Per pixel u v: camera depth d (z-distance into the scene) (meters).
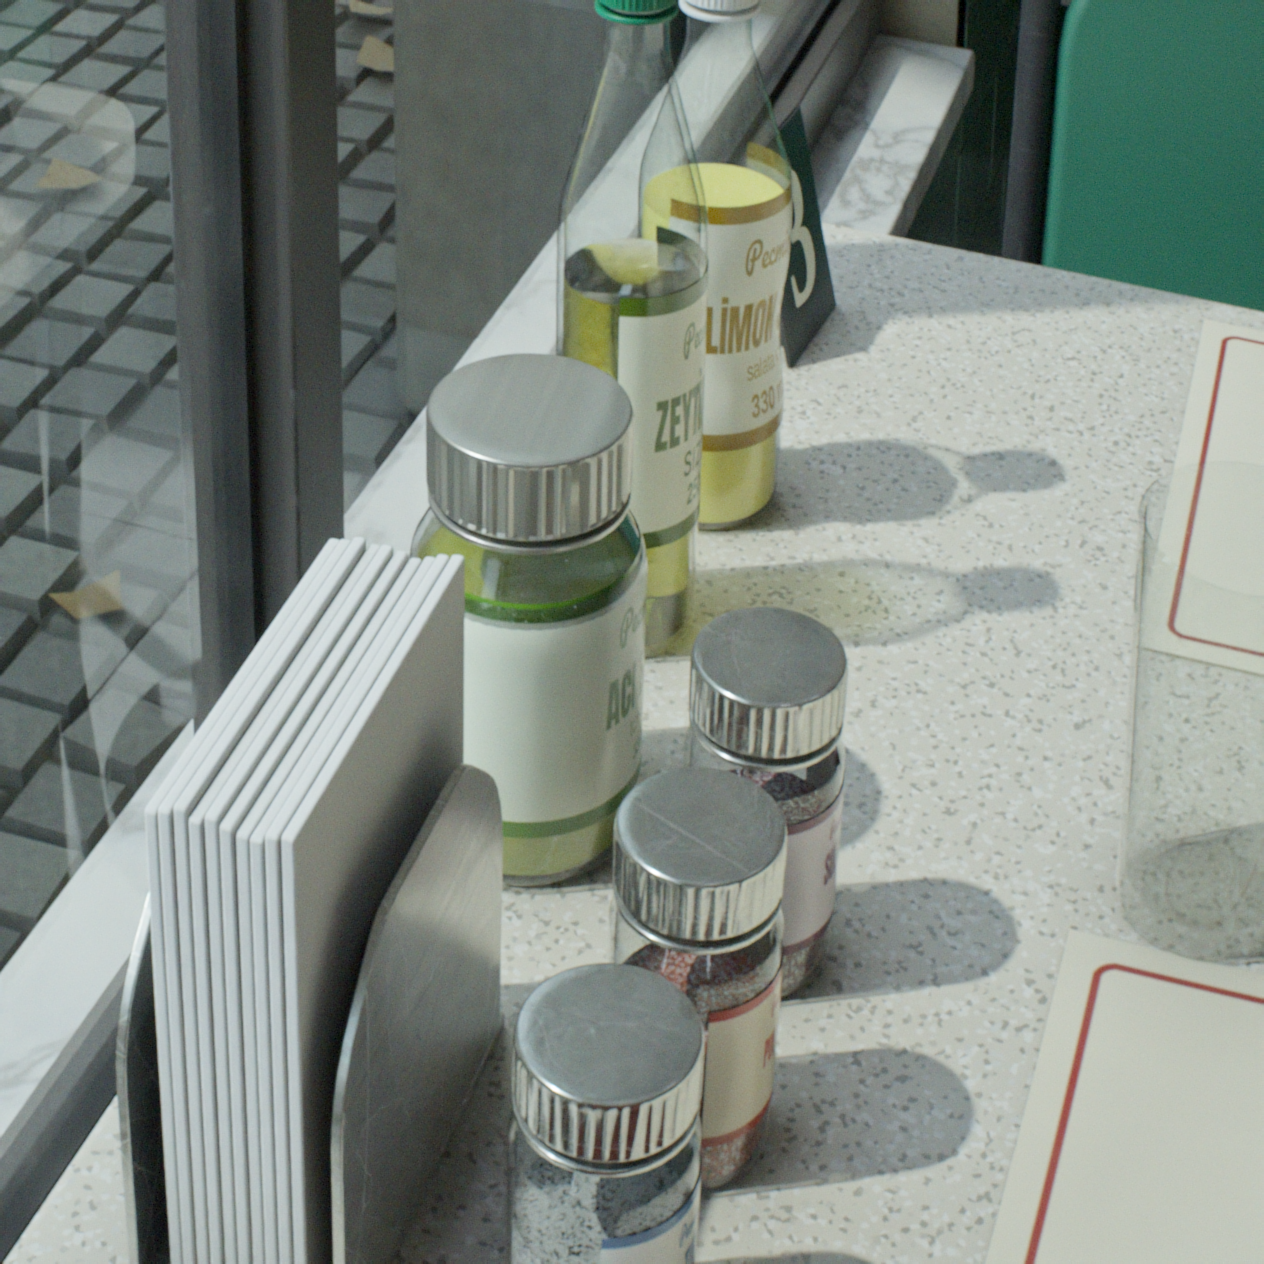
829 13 2.058
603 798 0.767
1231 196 1.201
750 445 0.927
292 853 0.573
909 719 0.838
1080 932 0.740
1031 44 1.233
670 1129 0.573
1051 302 1.087
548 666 0.742
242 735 0.609
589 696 0.750
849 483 0.966
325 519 1.121
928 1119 0.681
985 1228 0.645
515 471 0.728
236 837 0.579
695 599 0.903
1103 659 0.861
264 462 1.090
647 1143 0.570
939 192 2.100
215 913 0.589
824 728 0.698
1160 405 1.009
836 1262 0.640
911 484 0.963
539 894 0.771
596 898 0.769
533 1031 0.585
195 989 0.600
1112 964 0.727
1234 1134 0.664
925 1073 0.697
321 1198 0.620
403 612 0.647
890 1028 0.713
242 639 1.117
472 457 0.732
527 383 0.766
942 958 0.737
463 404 0.756
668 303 0.825
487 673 0.746
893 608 0.893
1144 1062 0.691
